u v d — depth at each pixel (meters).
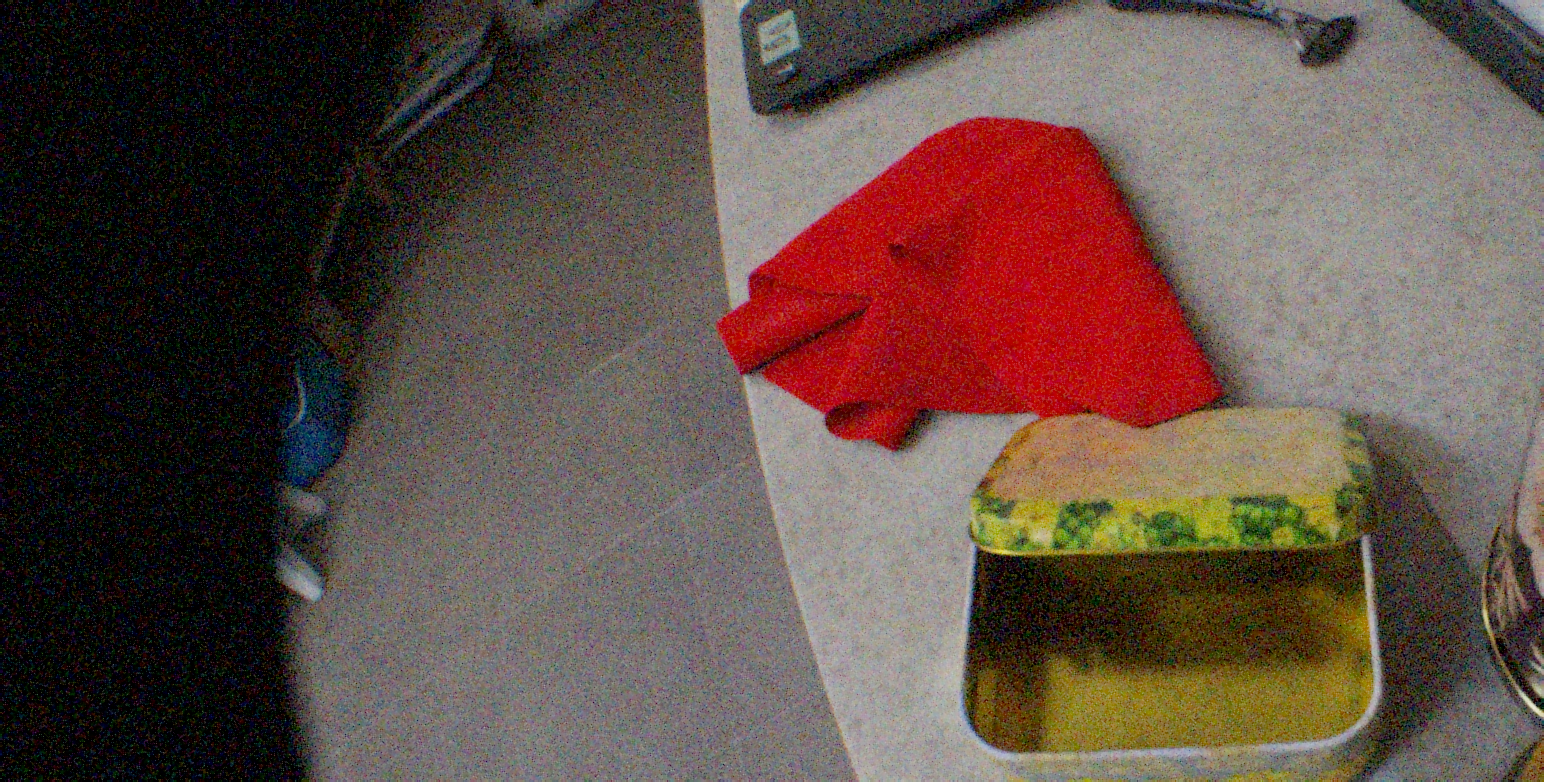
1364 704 0.286
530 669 1.158
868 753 0.275
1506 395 0.352
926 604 0.301
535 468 1.339
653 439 1.381
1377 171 0.407
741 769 1.133
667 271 1.575
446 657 1.143
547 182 1.745
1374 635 0.258
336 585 1.169
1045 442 0.296
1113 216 0.367
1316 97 0.432
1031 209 0.366
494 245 1.638
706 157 1.750
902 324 0.339
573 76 1.999
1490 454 0.339
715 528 1.307
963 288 0.349
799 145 0.415
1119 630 0.293
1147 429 0.307
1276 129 0.419
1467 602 0.312
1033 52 0.450
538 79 2.020
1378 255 0.382
